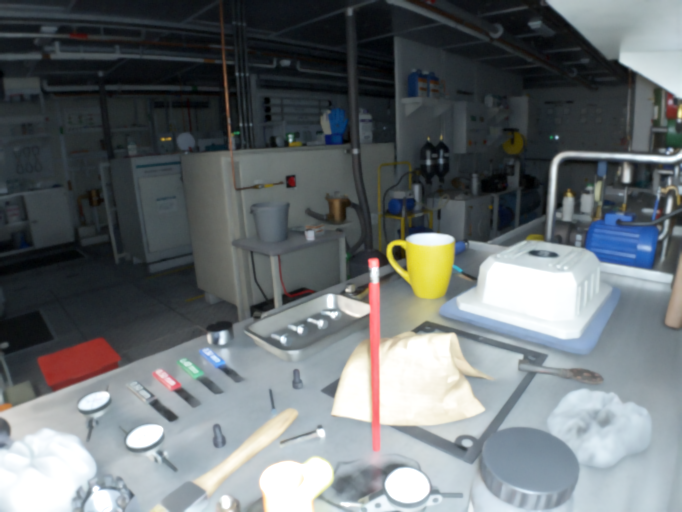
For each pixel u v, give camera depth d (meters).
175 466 0.353
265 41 3.332
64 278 3.841
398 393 0.428
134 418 0.421
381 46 3.779
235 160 2.284
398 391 0.428
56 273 4.025
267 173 2.463
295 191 2.651
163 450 0.353
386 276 0.797
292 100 5.291
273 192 2.522
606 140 5.911
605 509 0.281
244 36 2.258
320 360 0.539
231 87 5.549
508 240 1.444
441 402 0.427
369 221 2.938
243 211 2.401
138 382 0.480
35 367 2.151
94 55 2.865
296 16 2.741
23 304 3.150
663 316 0.605
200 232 2.846
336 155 2.867
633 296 0.693
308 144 3.063
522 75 5.461
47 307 3.077
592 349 0.523
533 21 2.852
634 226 0.937
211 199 2.624
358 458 0.363
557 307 0.566
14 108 4.789
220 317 2.831
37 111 5.020
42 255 4.848
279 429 0.392
